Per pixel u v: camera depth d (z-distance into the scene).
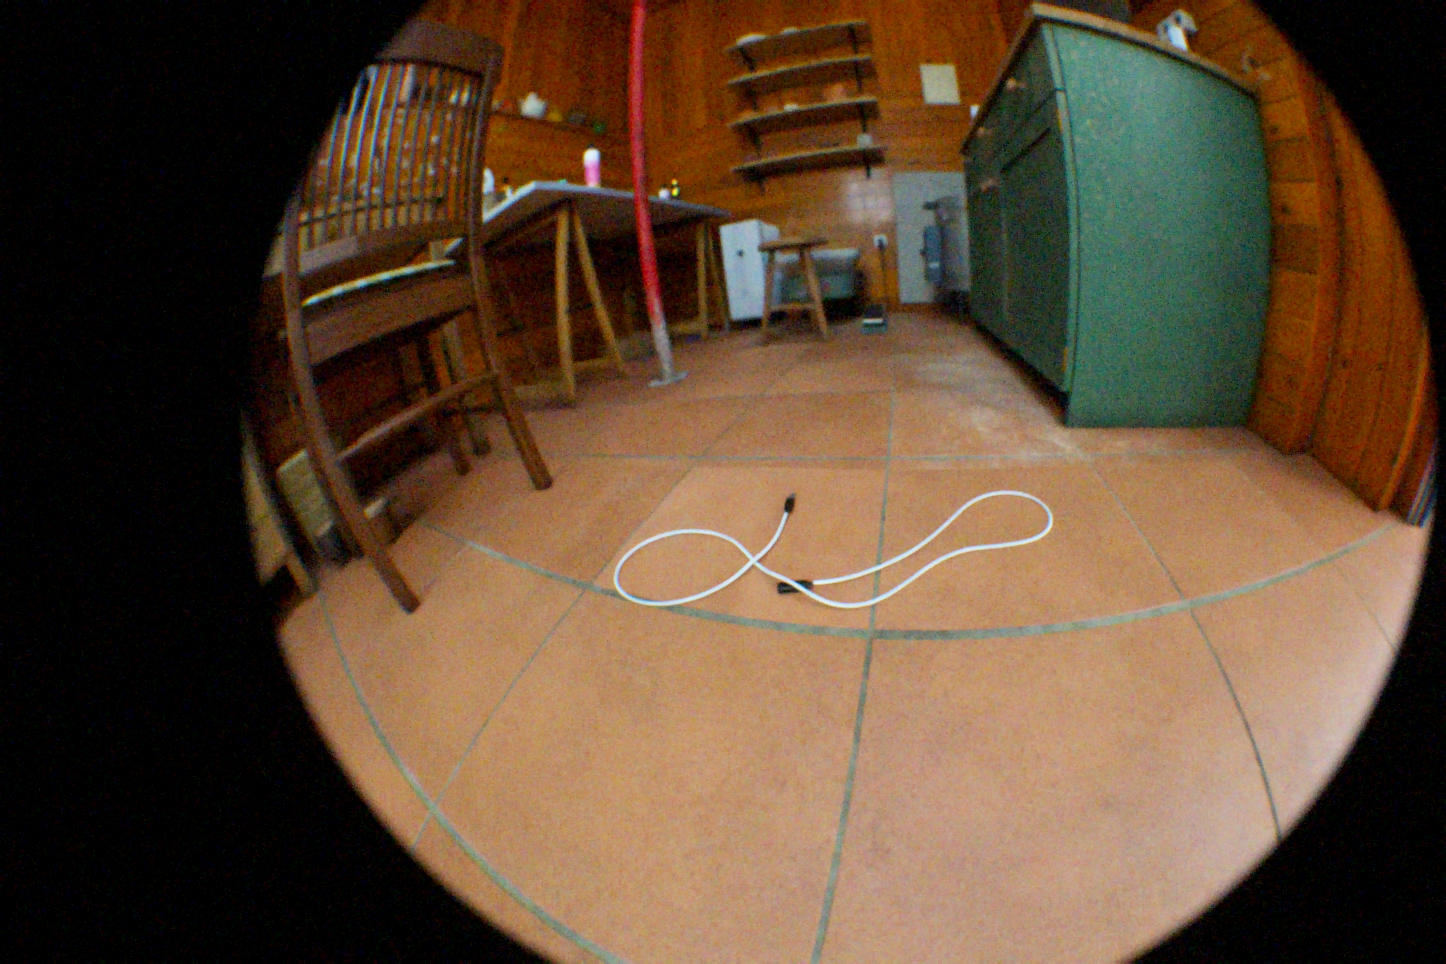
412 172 0.216
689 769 0.192
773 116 1.668
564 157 1.355
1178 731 0.152
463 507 0.527
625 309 2.120
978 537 0.411
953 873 0.117
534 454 0.559
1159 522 0.371
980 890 0.102
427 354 0.536
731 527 0.469
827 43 1.531
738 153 1.985
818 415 0.795
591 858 0.108
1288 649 0.149
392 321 0.271
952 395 0.843
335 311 0.173
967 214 1.326
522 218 0.904
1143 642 0.237
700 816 0.159
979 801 0.161
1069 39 0.328
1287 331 0.386
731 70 1.705
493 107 0.807
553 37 0.971
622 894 0.089
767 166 1.864
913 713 0.234
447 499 0.557
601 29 1.276
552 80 1.148
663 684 0.261
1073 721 0.196
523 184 1.156
